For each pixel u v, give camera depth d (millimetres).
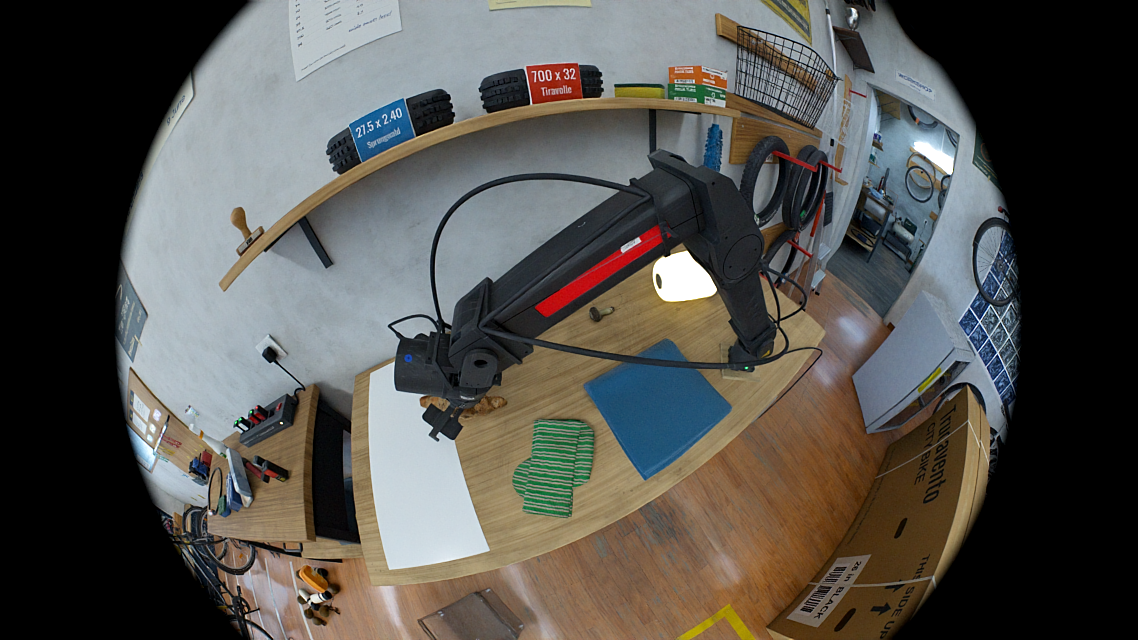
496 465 395
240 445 315
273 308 340
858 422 860
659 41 339
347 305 459
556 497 346
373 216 385
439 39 221
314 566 555
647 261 194
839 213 1419
